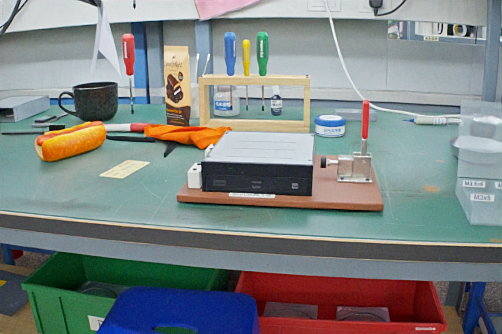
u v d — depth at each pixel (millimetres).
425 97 1280
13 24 1336
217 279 1233
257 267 595
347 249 537
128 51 1129
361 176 673
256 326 900
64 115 1212
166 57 1015
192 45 1394
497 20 1040
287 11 1185
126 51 1129
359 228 556
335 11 1160
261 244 555
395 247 525
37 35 1475
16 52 1509
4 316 1293
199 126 1014
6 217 619
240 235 557
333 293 1342
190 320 862
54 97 1498
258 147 693
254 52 1367
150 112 1214
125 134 1004
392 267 561
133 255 626
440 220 567
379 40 1287
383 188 677
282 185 619
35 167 802
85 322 1172
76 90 1086
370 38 1290
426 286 1168
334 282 1330
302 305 1291
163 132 940
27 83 1537
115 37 1429
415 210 599
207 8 1207
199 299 931
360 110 1102
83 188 699
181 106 1015
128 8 1258
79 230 600
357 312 1246
